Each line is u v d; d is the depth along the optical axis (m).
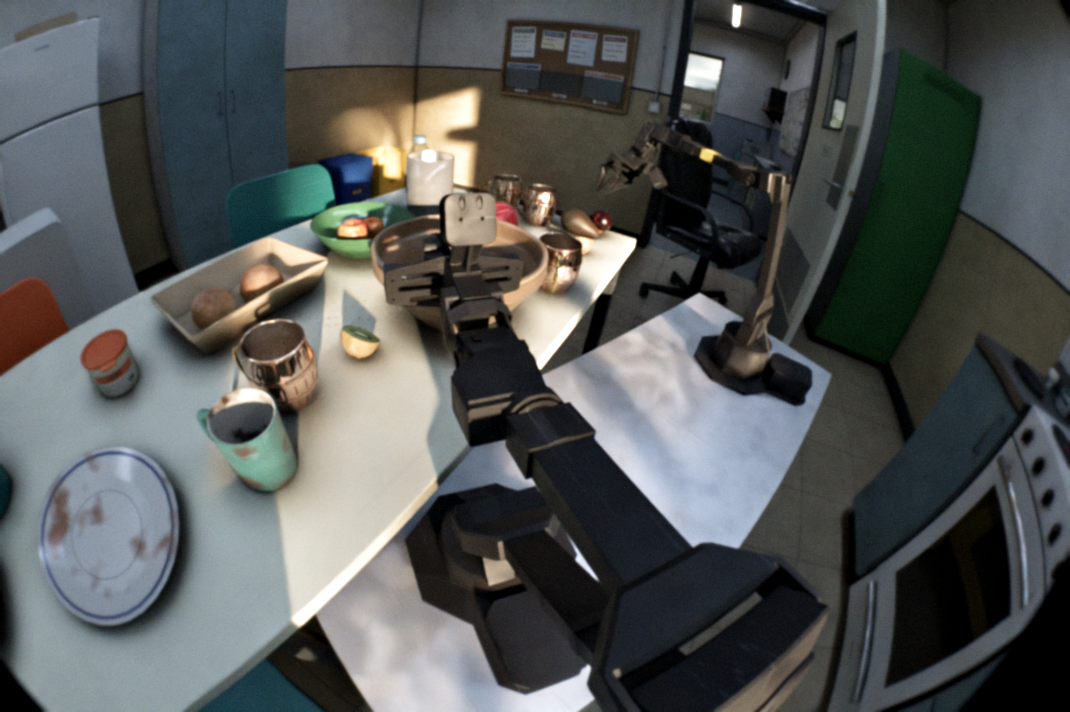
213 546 0.264
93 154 0.982
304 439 0.415
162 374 0.445
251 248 0.710
